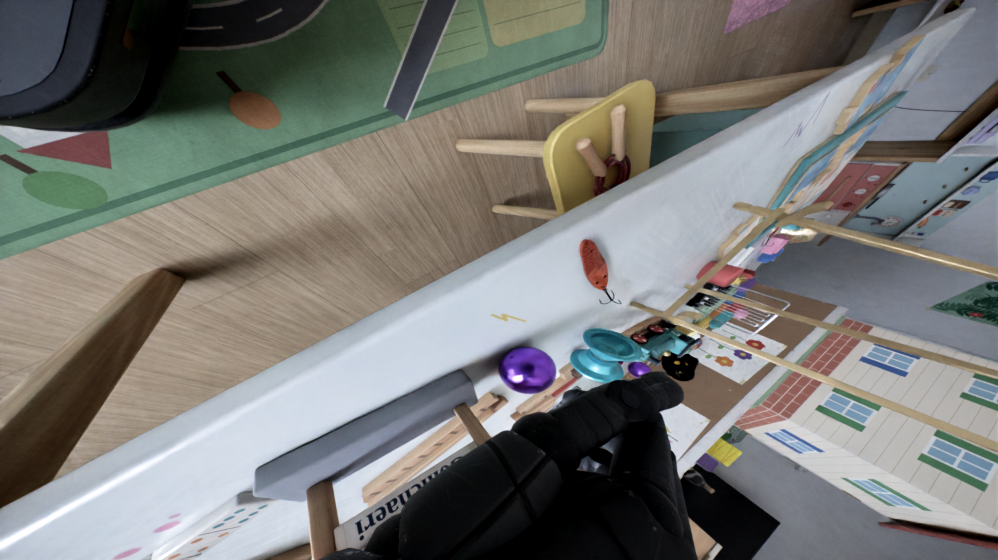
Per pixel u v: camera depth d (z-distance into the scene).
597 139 0.446
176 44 0.292
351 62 0.433
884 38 1.314
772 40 0.994
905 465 0.501
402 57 0.462
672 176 0.171
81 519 0.096
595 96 0.729
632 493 0.052
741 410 0.614
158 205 0.418
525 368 0.171
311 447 0.135
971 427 0.518
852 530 1.438
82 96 0.209
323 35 0.399
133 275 0.453
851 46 1.378
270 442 0.123
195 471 0.110
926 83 1.318
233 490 0.130
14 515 0.093
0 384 0.449
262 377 0.116
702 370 0.703
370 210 0.596
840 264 2.091
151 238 0.437
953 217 1.528
